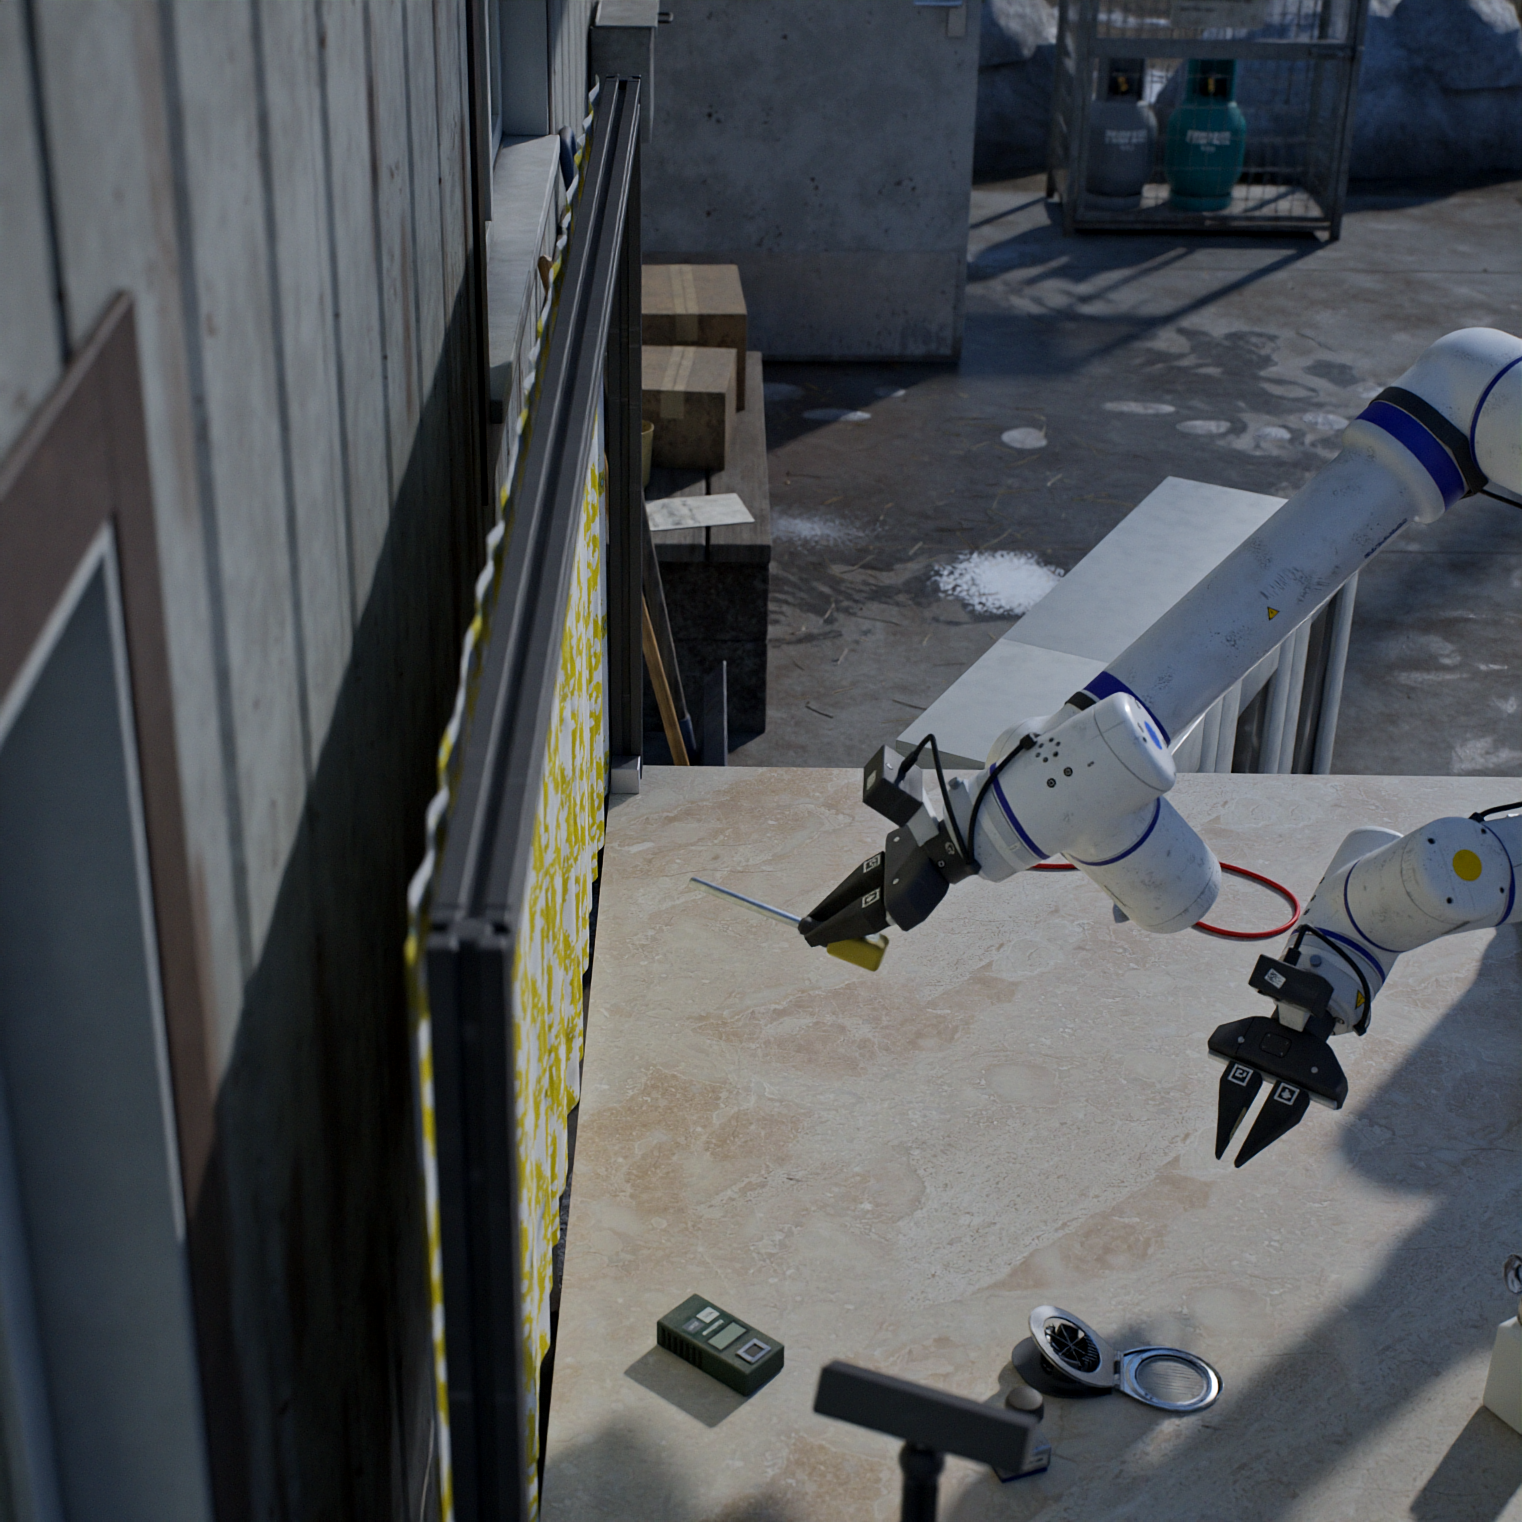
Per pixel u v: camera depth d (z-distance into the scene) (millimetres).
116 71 1048
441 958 1248
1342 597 4262
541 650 1550
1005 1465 1402
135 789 1076
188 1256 1195
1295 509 2479
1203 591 2472
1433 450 2453
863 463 6565
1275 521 2484
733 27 6815
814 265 7121
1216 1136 2401
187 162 1190
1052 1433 2241
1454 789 3324
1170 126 8506
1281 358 7366
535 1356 2158
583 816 2815
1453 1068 2754
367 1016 1870
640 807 3246
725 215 7047
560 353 2047
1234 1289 2420
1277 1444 2234
